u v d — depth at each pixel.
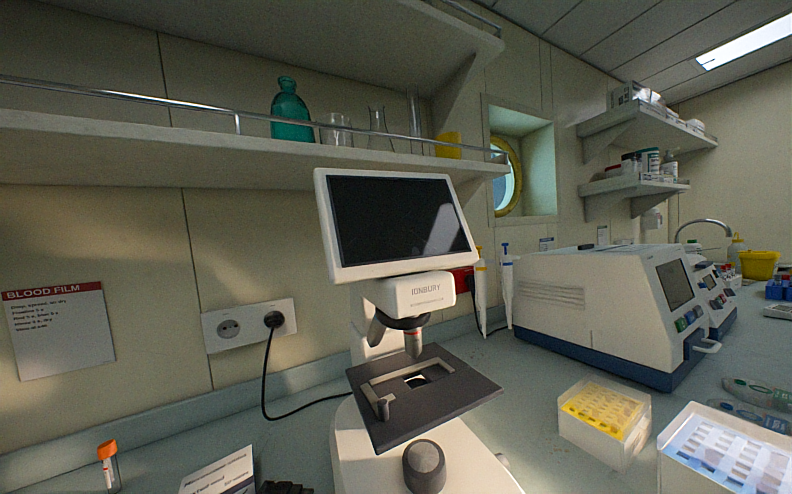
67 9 0.373
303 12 0.410
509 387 0.484
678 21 0.926
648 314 0.425
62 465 0.372
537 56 0.938
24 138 0.237
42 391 0.371
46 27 0.364
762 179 1.347
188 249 0.450
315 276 0.560
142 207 0.419
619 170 1.093
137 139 0.260
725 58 1.168
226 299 0.480
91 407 0.396
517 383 0.494
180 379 0.449
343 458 0.297
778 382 0.430
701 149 1.474
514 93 0.878
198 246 0.456
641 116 0.942
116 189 0.403
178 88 0.437
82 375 0.390
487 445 0.355
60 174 0.331
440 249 0.243
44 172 0.320
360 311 0.321
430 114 0.703
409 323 0.240
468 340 0.719
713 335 0.559
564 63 1.028
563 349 0.568
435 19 0.445
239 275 0.489
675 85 1.379
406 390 0.240
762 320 0.675
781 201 1.303
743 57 1.178
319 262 0.564
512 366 0.558
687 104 1.556
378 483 0.262
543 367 0.543
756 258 1.047
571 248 0.663
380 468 0.279
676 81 1.333
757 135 1.345
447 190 0.280
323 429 0.416
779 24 0.983
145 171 0.348
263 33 0.442
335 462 0.301
